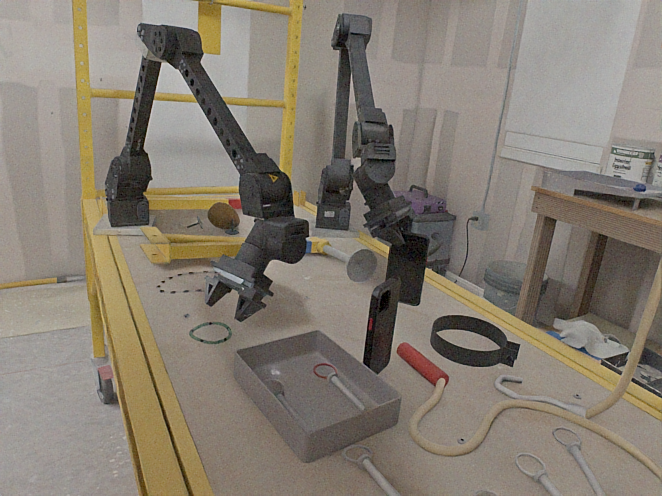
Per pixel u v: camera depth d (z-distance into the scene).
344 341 0.829
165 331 0.807
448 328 0.901
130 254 1.125
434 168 3.406
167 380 0.678
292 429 0.561
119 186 1.291
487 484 0.545
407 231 0.966
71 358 1.998
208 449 0.560
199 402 0.640
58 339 2.126
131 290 0.942
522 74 2.704
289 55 1.736
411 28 3.307
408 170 3.662
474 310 0.997
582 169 2.414
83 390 1.809
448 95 3.232
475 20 2.977
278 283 1.041
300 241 0.808
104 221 1.285
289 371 0.722
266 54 2.880
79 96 1.452
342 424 0.565
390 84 3.361
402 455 0.579
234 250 1.117
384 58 3.276
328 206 1.387
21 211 2.506
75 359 1.995
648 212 1.673
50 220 2.587
